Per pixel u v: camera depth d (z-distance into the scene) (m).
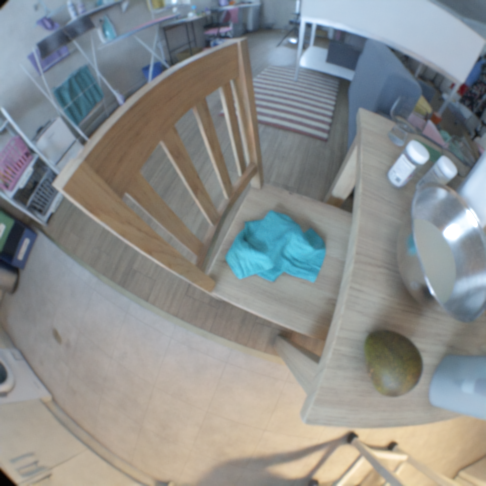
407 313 0.235
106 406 0.689
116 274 1.009
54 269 1.003
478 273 0.178
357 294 0.251
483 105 1.277
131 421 0.673
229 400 0.770
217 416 0.731
